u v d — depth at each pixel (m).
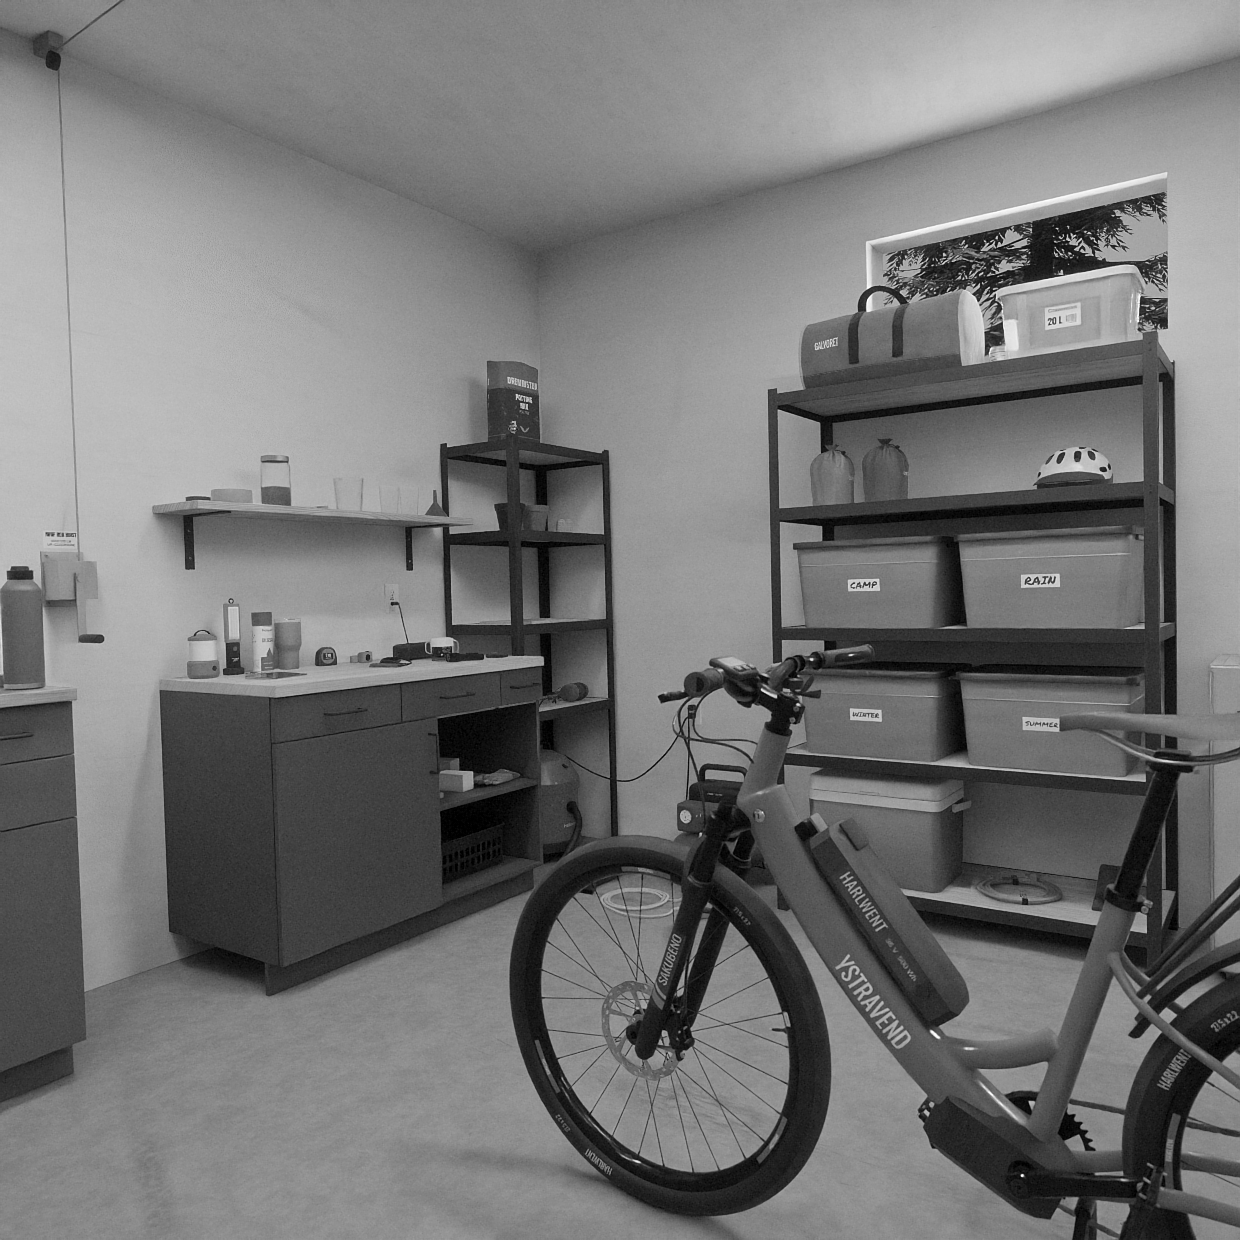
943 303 3.198
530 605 4.597
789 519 3.420
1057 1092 1.407
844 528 3.830
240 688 2.853
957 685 3.373
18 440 2.761
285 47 2.859
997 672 3.127
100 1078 2.375
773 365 3.974
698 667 4.231
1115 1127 2.055
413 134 3.417
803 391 3.371
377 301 3.837
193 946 3.195
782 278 3.936
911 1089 2.230
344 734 2.973
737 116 3.344
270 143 3.439
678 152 3.608
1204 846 3.177
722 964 2.999
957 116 3.383
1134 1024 2.528
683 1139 2.049
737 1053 2.423
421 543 4.027
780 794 1.645
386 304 3.875
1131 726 1.329
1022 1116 1.457
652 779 4.390
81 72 2.905
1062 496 2.916
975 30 2.859
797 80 3.116
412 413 3.988
